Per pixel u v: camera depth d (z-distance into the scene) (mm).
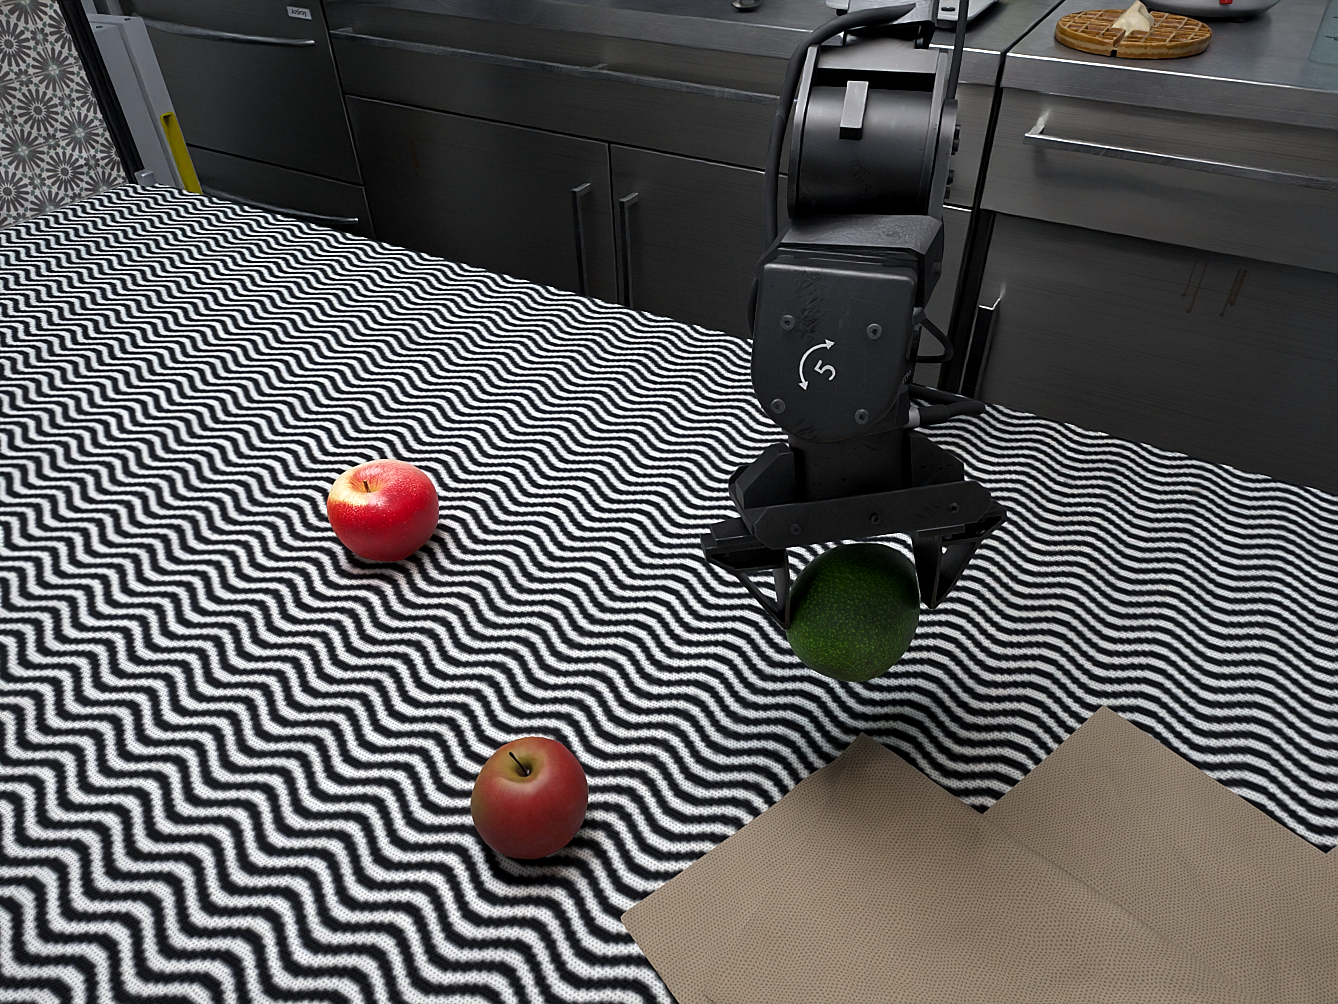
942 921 475
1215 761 549
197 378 903
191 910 490
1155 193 1129
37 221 1212
